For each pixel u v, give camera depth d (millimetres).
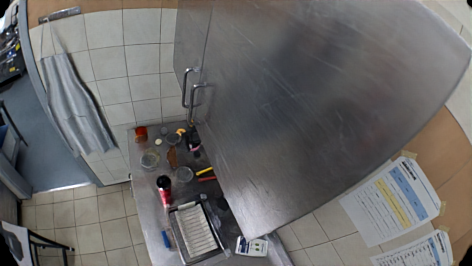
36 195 1105
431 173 265
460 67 55
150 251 718
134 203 1571
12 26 2154
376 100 126
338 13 137
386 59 111
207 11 397
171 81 1106
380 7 100
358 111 144
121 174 1567
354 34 130
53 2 396
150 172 1021
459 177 189
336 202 542
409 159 320
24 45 400
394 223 350
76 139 937
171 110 1293
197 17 465
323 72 170
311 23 167
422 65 85
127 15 678
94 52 714
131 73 923
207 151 570
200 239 812
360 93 139
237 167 391
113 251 1177
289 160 240
